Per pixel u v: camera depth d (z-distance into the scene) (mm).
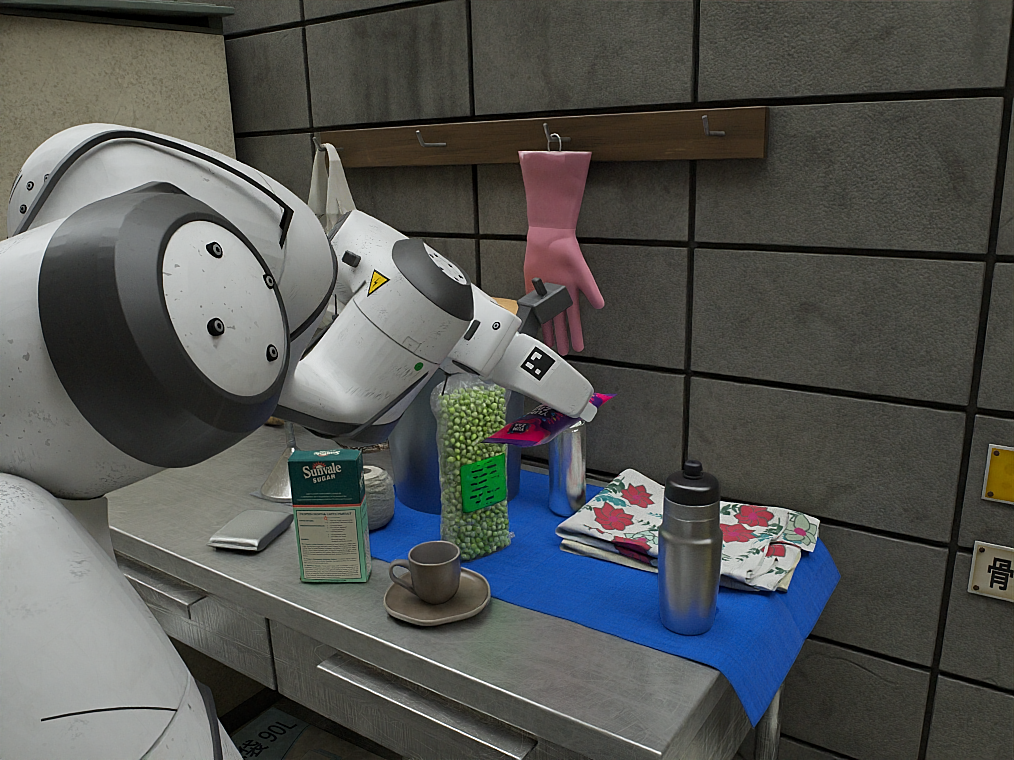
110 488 319
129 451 286
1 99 1330
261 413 312
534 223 1289
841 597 1224
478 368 746
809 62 1071
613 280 1317
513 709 850
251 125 1714
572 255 1260
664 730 785
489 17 1329
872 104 1040
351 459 1032
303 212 473
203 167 401
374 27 1468
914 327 1077
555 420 832
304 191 1671
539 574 1086
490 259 1446
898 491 1139
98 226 276
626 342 1331
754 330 1204
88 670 263
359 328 671
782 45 1085
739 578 995
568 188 1242
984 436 1059
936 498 1112
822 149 1089
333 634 998
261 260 332
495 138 1360
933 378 1078
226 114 1693
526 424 813
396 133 1477
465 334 766
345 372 673
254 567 1131
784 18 1075
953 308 1044
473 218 1446
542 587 1054
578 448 1223
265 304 310
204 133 1657
